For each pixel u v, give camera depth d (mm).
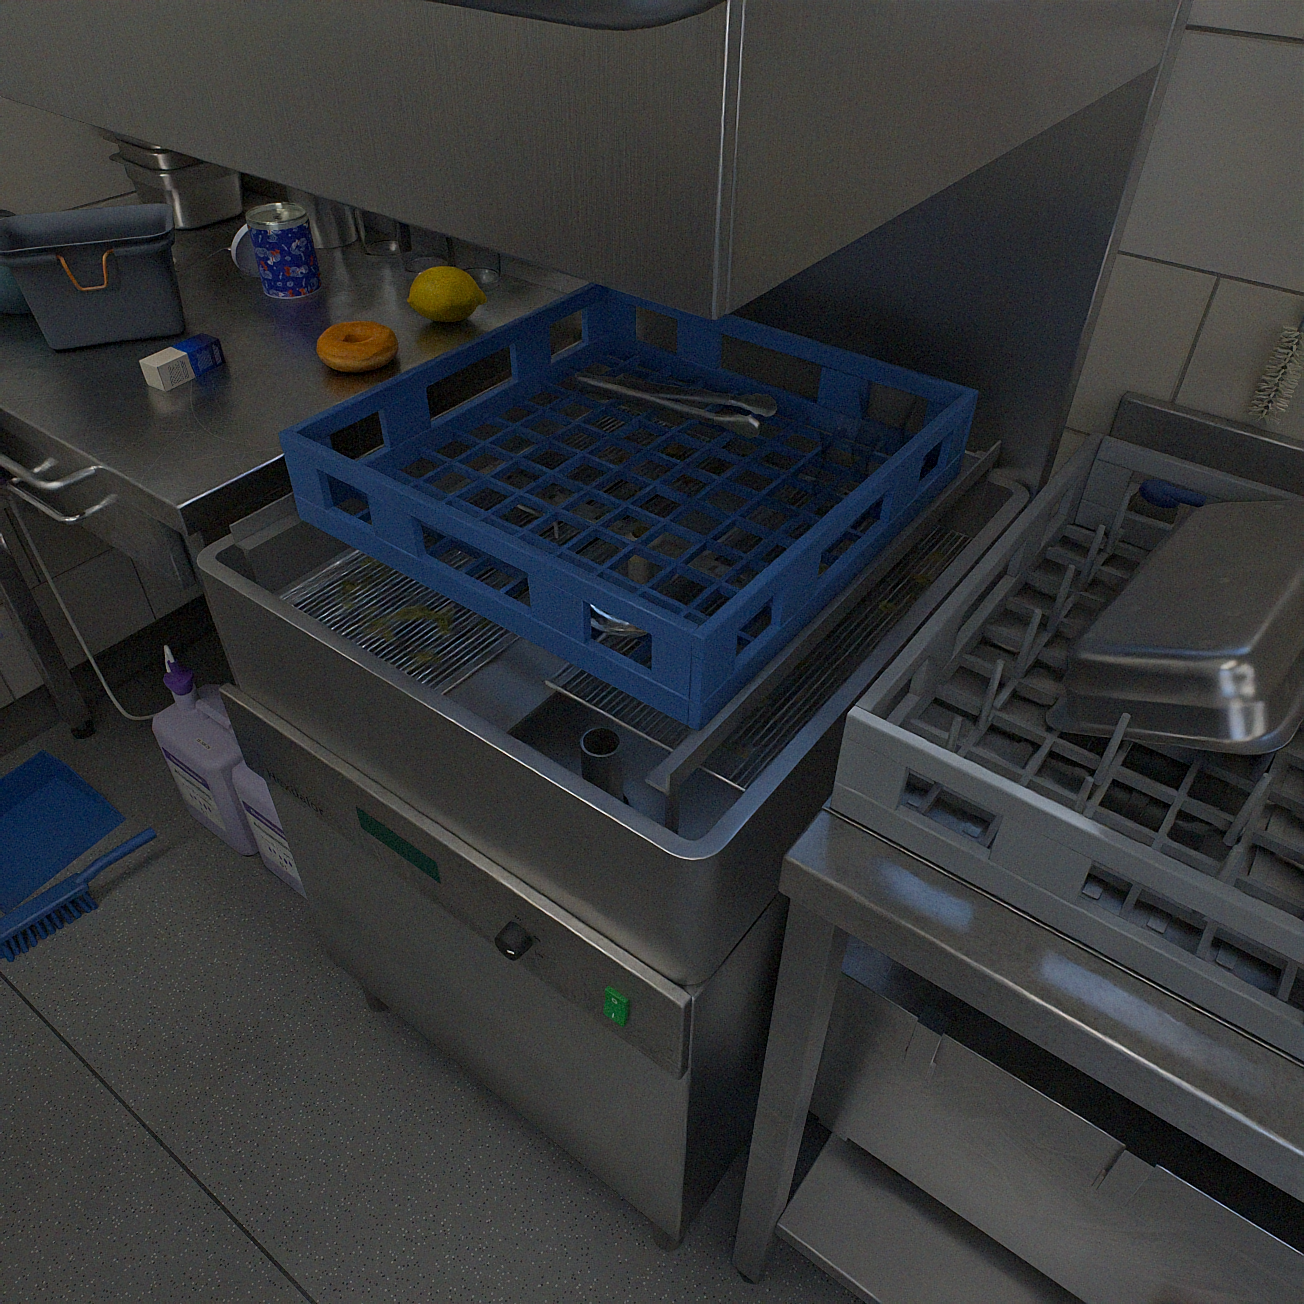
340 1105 1489
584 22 359
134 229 1369
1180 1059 633
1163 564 864
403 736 950
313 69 542
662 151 440
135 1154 1434
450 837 993
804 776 873
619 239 479
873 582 982
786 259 500
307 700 1045
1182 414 1067
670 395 1220
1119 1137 918
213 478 1120
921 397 1188
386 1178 1413
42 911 1661
